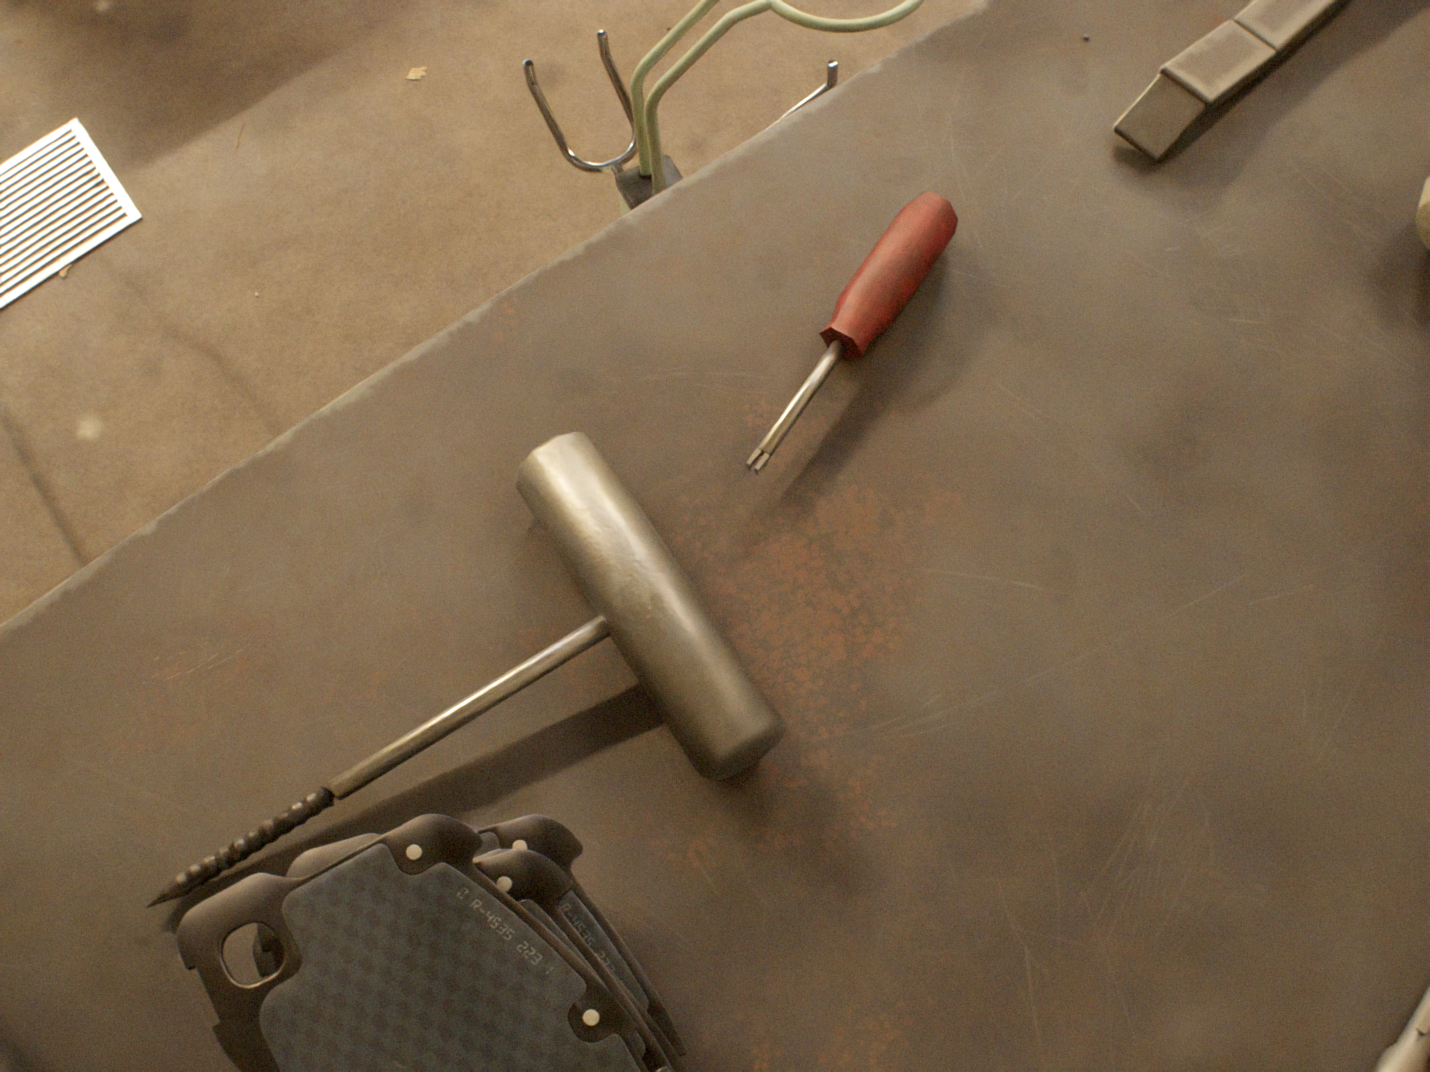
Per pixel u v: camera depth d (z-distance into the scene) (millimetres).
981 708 416
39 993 393
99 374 1517
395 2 1717
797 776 411
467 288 1536
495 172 1599
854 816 405
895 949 390
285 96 1663
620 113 1625
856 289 455
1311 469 443
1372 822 396
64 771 420
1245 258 476
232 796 415
